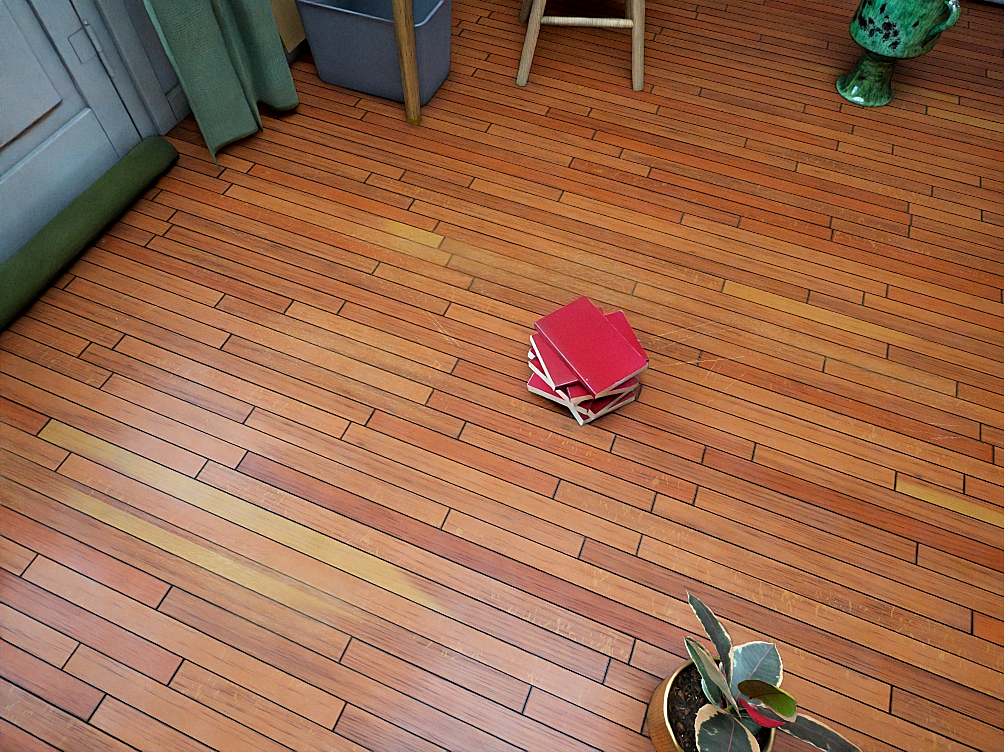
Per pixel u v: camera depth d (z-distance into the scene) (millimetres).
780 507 1111
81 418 1180
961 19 1958
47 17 1269
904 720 941
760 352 1285
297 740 912
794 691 957
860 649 989
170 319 1304
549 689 953
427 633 992
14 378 1223
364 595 1020
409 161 1572
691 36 1884
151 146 1490
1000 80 1793
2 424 1171
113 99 1463
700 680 858
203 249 1407
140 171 1458
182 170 1541
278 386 1224
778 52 1847
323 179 1532
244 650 974
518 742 915
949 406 1225
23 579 1026
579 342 1150
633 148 1611
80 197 1393
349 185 1523
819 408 1217
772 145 1626
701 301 1352
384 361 1258
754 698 731
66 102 1377
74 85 1382
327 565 1044
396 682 954
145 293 1339
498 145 1609
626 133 1642
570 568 1049
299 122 1644
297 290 1349
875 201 1523
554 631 996
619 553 1063
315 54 1662
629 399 1207
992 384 1253
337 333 1293
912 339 1308
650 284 1374
